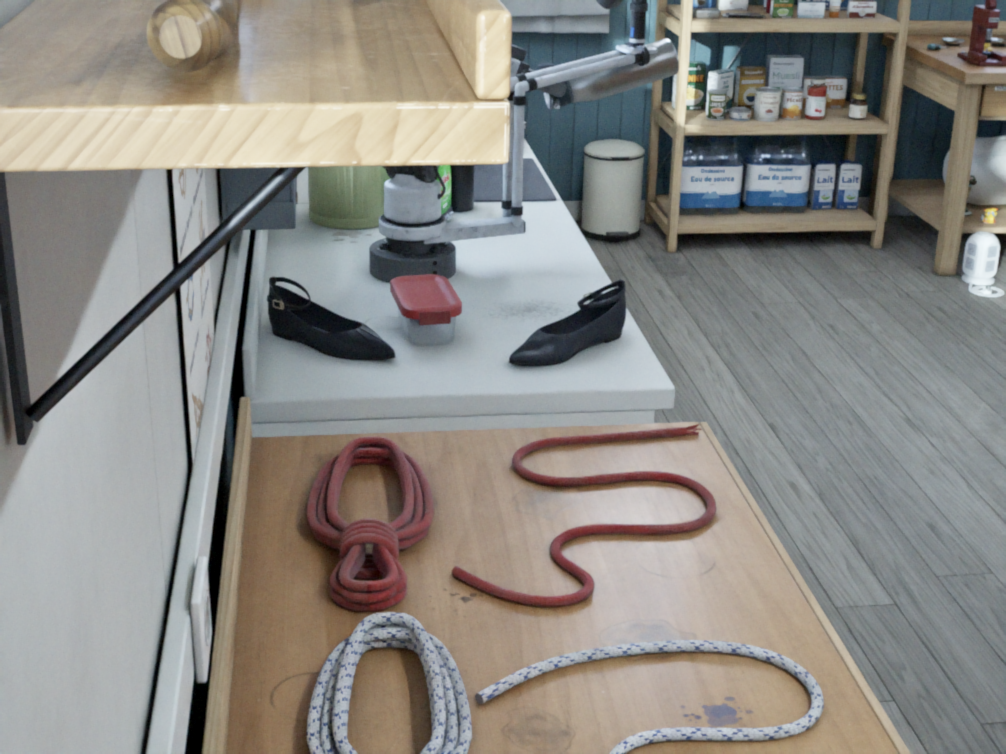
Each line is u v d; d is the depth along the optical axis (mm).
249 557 1676
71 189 811
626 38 5903
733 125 5614
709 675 1469
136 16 643
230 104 472
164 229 1290
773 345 4849
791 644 1524
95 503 863
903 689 3003
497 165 3350
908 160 6254
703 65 5795
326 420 2098
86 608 819
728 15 5533
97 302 894
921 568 3473
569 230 2889
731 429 4210
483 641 1521
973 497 3828
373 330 2249
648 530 1738
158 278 1232
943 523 3689
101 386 900
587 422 2149
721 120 5685
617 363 2230
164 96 481
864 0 5771
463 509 1796
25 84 497
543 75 2580
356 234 2839
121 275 1005
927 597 3348
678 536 1741
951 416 4323
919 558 3518
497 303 2477
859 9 5589
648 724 1390
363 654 1494
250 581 1626
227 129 474
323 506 1745
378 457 1904
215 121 473
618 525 1740
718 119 5683
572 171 6093
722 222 5777
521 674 1446
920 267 5672
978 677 3046
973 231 5567
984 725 2889
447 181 2888
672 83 5998
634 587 1628
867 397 4448
